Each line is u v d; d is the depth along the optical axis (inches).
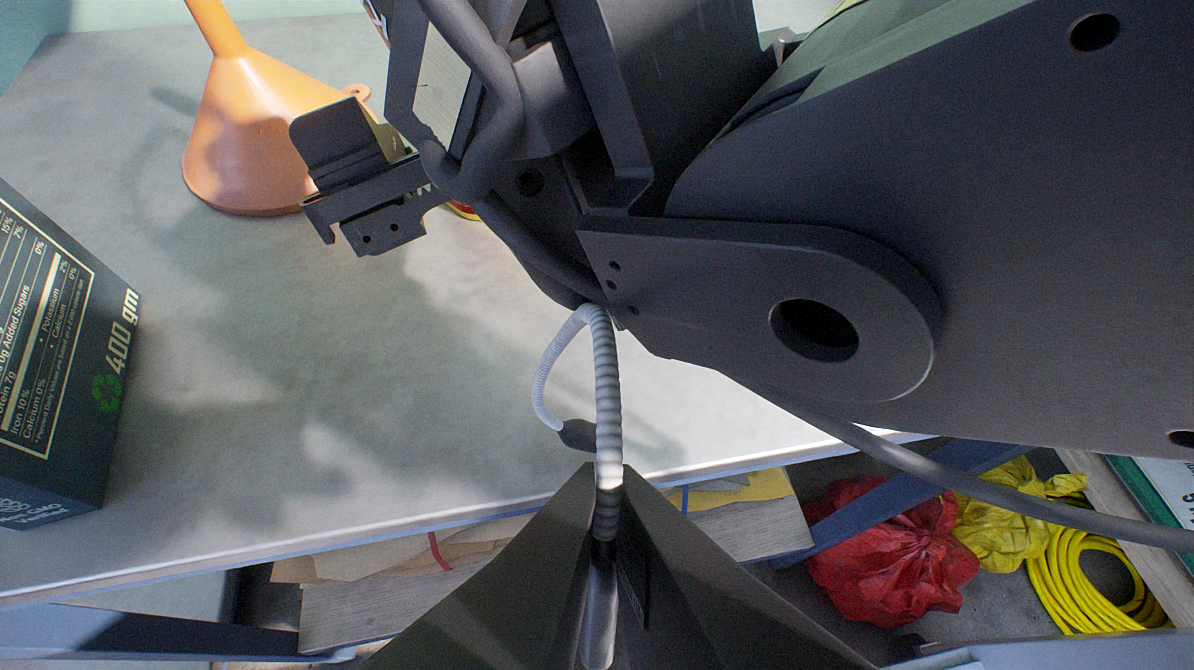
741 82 4.32
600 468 3.50
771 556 30.45
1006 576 37.41
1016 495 5.97
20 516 9.36
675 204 3.34
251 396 11.35
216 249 13.57
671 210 3.40
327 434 10.92
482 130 3.57
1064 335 2.44
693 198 3.21
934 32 2.06
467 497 10.28
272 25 19.50
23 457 8.70
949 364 2.94
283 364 11.79
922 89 2.08
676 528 2.90
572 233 4.86
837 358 3.11
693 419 11.28
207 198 14.14
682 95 3.77
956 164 2.20
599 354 3.89
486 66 3.23
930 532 29.06
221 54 12.82
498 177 4.35
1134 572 36.93
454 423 11.11
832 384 3.24
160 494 10.19
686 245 3.15
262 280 13.06
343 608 28.01
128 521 9.90
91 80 17.41
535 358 12.01
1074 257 2.18
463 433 11.00
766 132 2.61
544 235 4.76
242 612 35.17
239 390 11.42
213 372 11.64
